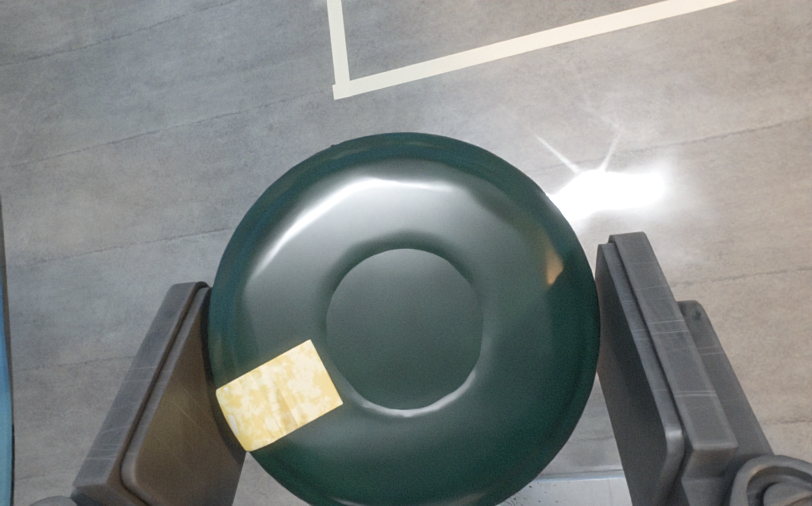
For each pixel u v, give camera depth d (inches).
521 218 3.51
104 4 20.77
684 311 3.29
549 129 16.38
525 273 3.49
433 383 3.48
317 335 3.46
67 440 20.08
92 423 19.85
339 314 3.48
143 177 19.88
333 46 18.28
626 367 3.13
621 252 3.30
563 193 16.17
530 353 3.48
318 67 18.39
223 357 3.53
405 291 3.50
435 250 3.50
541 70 16.54
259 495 18.05
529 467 3.53
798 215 14.62
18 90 21.55
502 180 3.56
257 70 18.96
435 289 3.50
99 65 20.67
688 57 15.53
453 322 3.49
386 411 3.46
